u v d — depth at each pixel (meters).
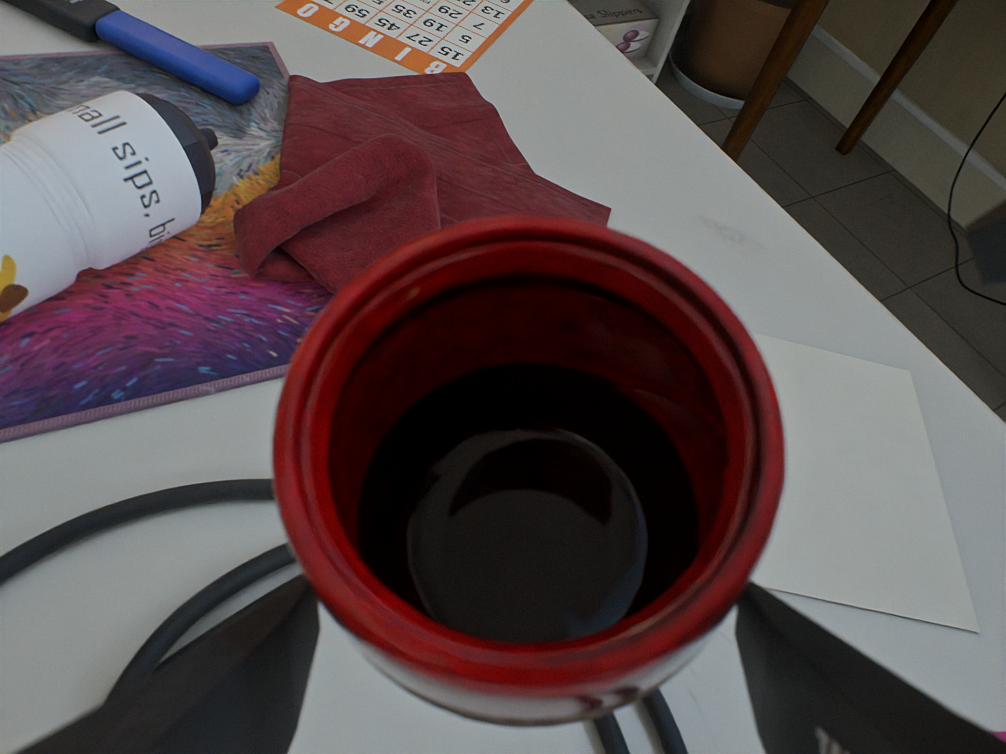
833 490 0.366
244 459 0.310
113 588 0.270
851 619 0.328
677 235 0.454
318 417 0.103
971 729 0.080
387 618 0.087
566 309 0.130
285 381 0.101
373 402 0.131
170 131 0.324
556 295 0.127
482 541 0.149
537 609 0.143
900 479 0.379
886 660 0.320
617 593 0.144
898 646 0.326
